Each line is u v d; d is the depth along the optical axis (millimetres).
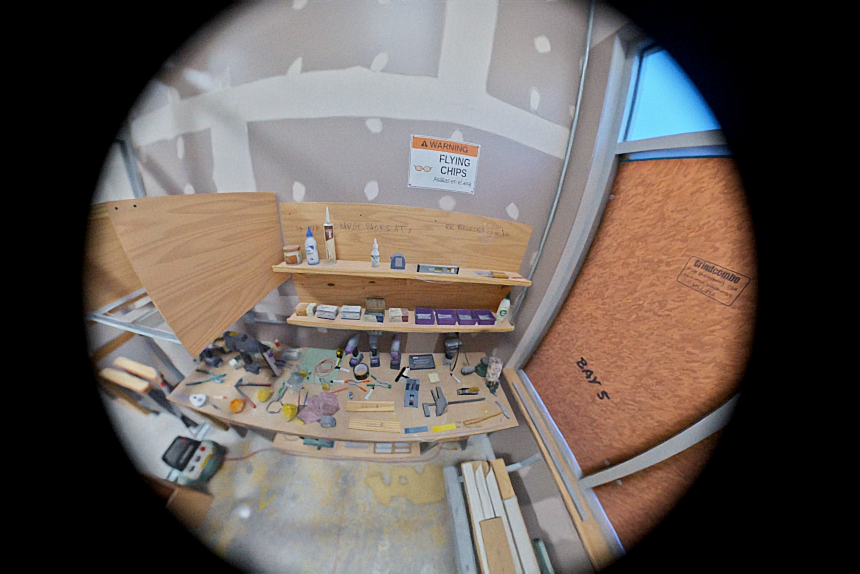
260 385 878
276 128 590
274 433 1052
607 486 450
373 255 841
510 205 876
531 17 402
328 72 508
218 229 456
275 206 754
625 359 559
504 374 1291
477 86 585
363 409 899
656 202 444
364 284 1019
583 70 497
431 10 403
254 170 662
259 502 690
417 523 786
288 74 481
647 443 377
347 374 1114
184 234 337
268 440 999
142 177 508
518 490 837
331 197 787
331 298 1046
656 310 459
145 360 875
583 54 467
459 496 885
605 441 544
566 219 810
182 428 866
